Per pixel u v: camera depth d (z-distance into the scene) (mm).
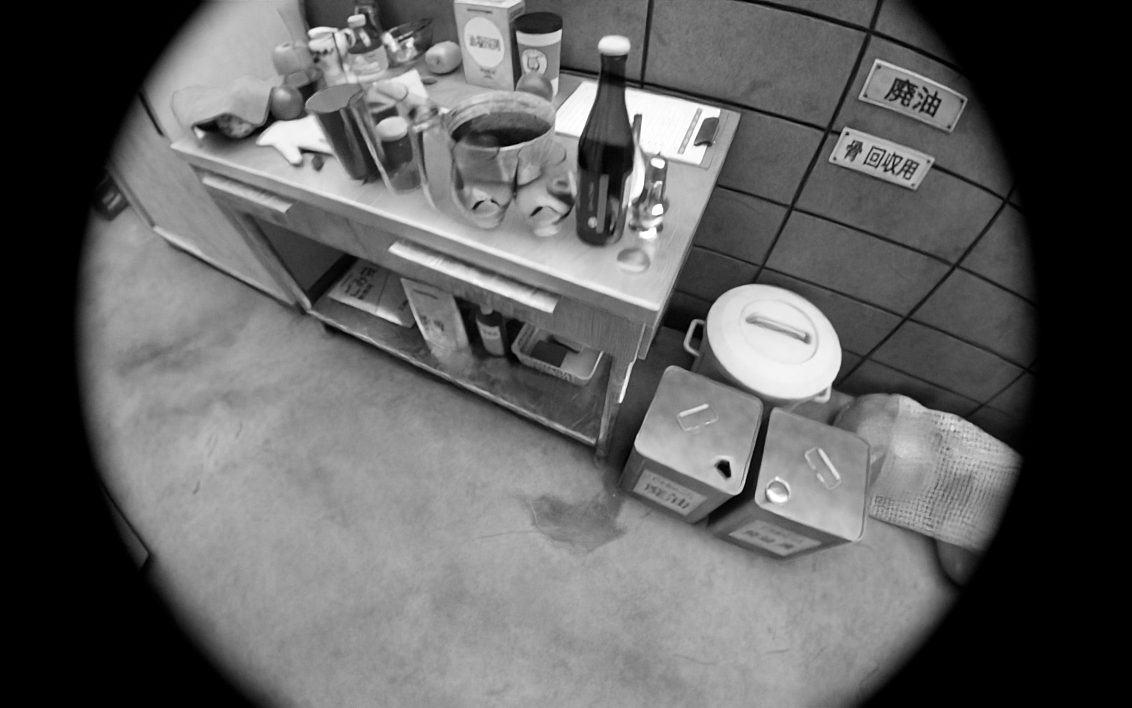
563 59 917
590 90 858
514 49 797
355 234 762
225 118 751
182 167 997
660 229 608
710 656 931
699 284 1259
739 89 801
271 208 764
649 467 930
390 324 1306
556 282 582
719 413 934
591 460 1222
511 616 996
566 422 1111
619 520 1126
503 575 1052
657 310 533
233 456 1231
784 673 895
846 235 925
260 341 1483
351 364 1422
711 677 904
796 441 890
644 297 542
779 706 851
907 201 798
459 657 942
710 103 850
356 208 671
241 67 979
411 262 675
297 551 1078
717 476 854
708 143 740
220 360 1438
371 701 878
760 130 844
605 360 1218
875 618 945
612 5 782
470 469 1212
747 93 800
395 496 1169
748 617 976
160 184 1192
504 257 593
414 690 897
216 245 1373
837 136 779
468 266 653
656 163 523
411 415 1312
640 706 876
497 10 736
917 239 845
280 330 1510
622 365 725
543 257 587
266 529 1108
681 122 780
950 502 1036
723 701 871
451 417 1306
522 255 590
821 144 815
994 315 862
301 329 1511
